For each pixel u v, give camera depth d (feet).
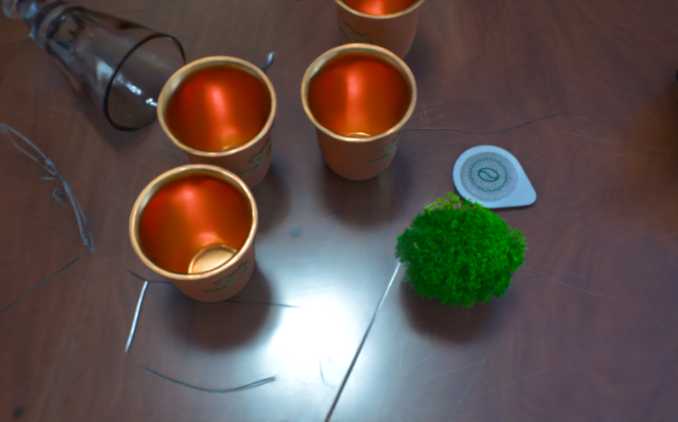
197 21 2.259
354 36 2.009
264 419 1.769
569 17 2.260
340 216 1.988
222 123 2.023
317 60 1.826
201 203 1.815
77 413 1.779
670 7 2.271
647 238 1.959
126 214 1.993
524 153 2.066
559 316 1.871
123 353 1.837
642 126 2.100
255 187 2.025
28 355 1.838
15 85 2.163
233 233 1.920
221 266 1.603
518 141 2.082
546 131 2.095
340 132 2.075
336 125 2.057
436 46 2.219
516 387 1.799
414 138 2.088
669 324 1.863
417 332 1.855
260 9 2.278
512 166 2.016
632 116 2.114
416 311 1.877
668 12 2.263
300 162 2.057
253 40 2.230
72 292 1.903
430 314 1.874
